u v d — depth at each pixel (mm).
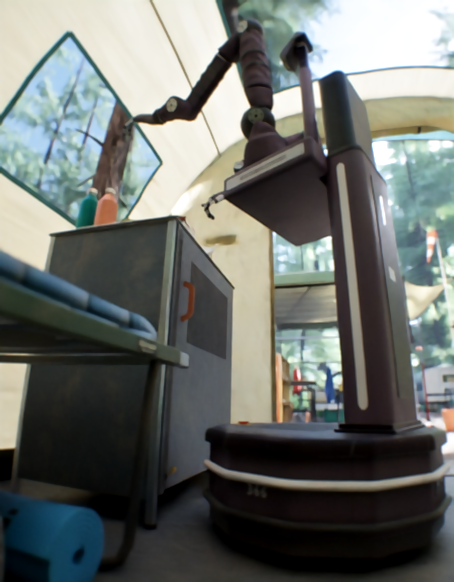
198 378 1154
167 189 1954
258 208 1109
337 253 862
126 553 563
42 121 1157
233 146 2115
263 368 1642
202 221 2002
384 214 951
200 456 1122
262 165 979
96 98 1306
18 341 658
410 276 23281
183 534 777
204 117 1804
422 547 665
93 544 522
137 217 1822
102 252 1101
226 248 1903
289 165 916
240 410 1608
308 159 884
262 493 656
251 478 665
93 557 516
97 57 1223
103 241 1114
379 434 666
